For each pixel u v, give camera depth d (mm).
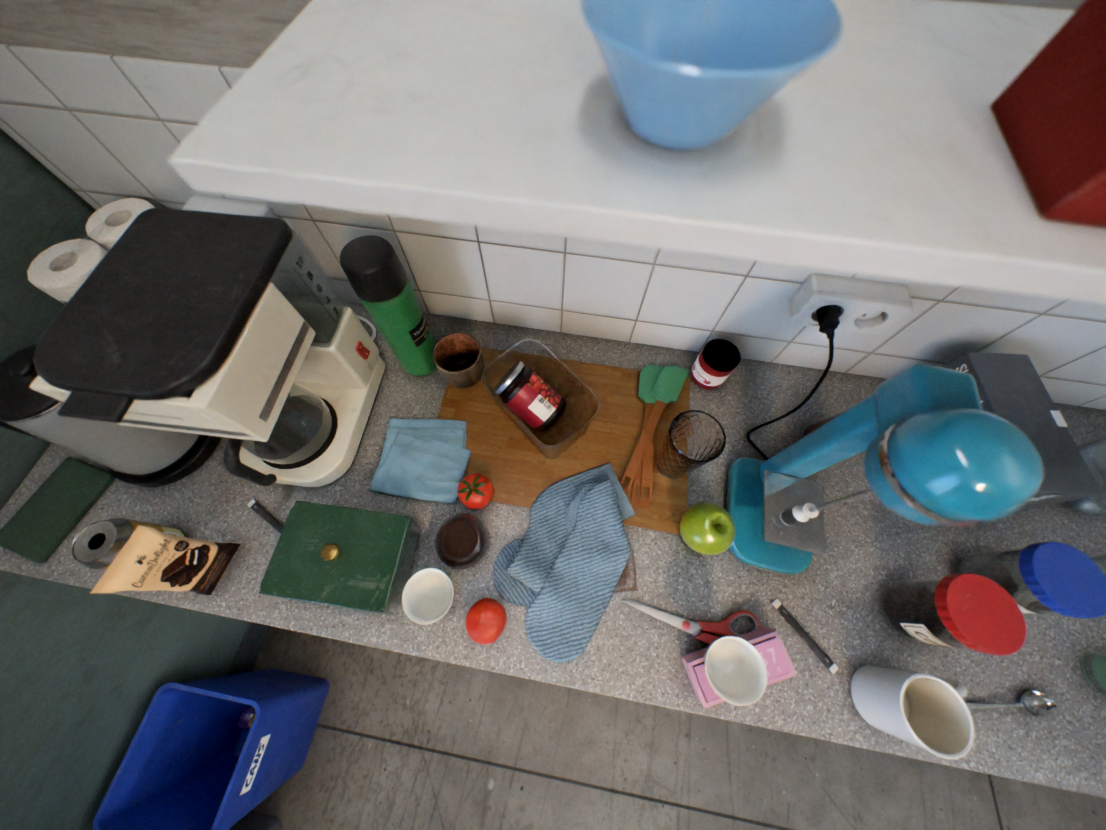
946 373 374
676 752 1243
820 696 555
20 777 761
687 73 179
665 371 753
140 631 946
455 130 251
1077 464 523
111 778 932
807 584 617
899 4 325
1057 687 560
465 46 295
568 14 316
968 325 621
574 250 621
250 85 272
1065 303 557
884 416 402
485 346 803
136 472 645
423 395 756
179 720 1040
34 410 501
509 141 246
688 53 254
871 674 538
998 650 474
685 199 224
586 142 246
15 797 758
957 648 580
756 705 551
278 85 272
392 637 585
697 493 677
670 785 1209
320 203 249
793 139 247
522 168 235
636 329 768
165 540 507
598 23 219
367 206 245
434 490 665
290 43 296
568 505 652
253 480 565
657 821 1174
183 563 540
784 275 596
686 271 621
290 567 552
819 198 224
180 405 399
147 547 491
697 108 200
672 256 600
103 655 873
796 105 263
